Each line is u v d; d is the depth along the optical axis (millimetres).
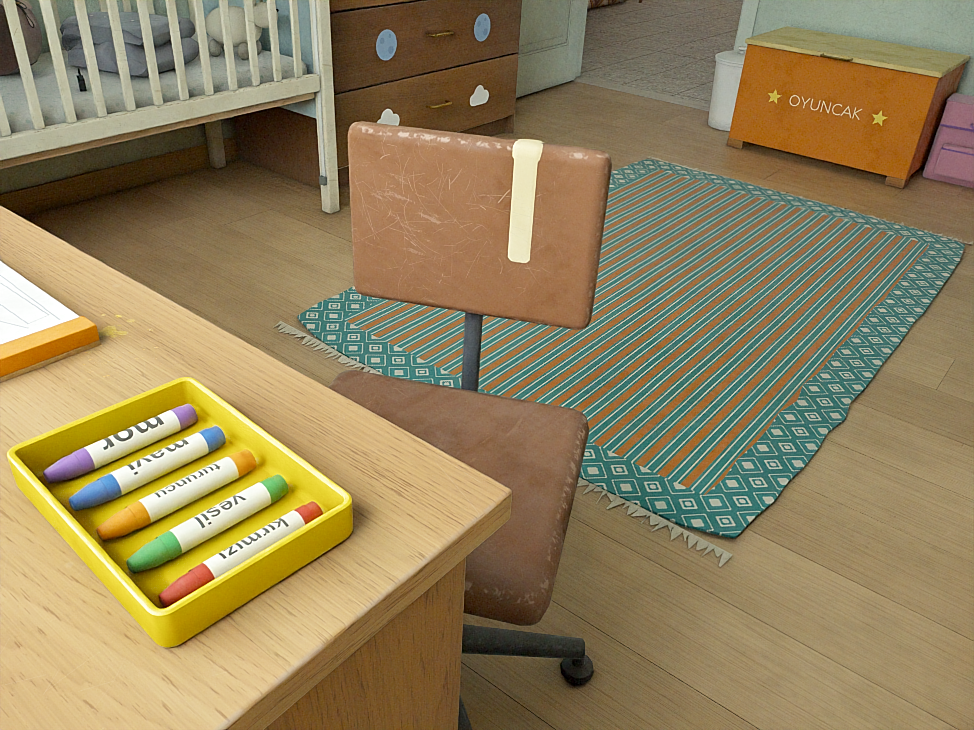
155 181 2905
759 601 1390
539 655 1206
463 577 507
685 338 2119
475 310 1098
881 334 2185
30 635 389
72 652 382
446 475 502
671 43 5477
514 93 3473
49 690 365
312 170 2896
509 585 845
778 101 3374
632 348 2066
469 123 3312
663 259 2528
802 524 1556
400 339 2048
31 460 474
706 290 2356
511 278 1059
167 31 2230
